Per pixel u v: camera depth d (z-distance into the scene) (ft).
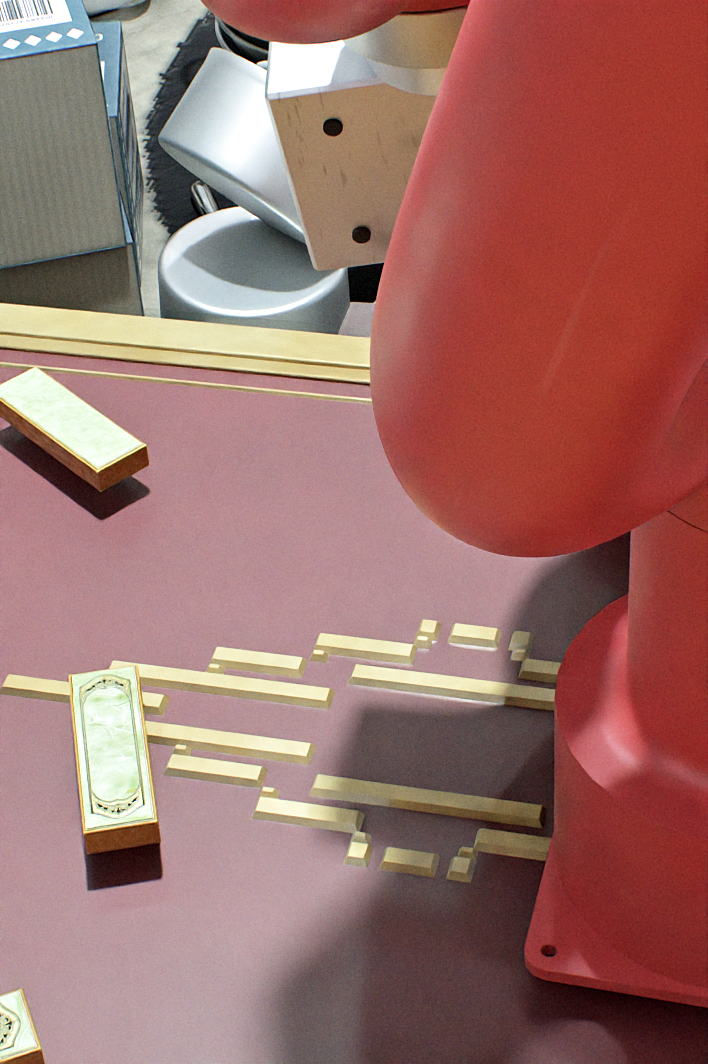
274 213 6.082
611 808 2.169
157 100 7.780
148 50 8.071
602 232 1.367
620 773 2.179
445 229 1.490
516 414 1.538
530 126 1.358
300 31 1.900
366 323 4.151
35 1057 2.220
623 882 2.220
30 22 5.613
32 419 3.023
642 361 1.445
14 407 3.048
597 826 2.210
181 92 7.815
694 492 1.948
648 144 1.297
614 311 1.413
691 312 1.399
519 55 1.342
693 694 2.100
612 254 1.375
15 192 5.727
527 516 1.635
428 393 1.600
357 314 4.184
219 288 6.273
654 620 2.091
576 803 2.238
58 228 5.827
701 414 1.675
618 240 1.364
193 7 8.316
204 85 6.077
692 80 1.246
